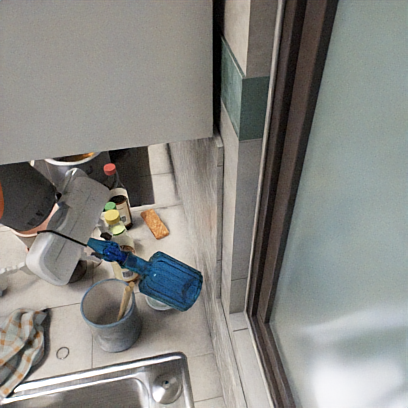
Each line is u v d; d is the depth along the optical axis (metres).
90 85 0.403
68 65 0.384
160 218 1.235
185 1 0.363
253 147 0.400
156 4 0.360
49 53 0.372
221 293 0.701
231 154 0.435
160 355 0.930
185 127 0.463
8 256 1.141
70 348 0.948
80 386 0.885
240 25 0.333
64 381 0.893
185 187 1.065
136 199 1.334
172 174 1.557
